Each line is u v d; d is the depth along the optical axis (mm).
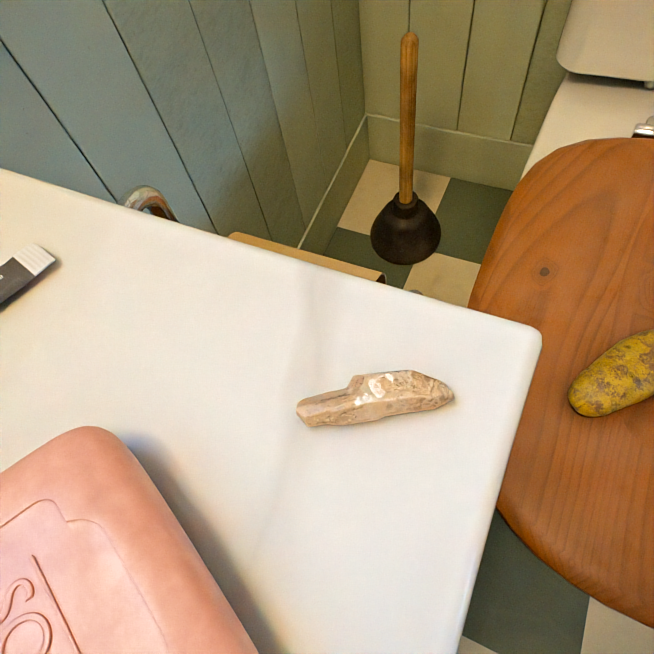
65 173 495
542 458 493
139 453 169
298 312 184
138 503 139
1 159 439
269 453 164
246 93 716
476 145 1101
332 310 182
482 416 162
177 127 611
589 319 541
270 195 861
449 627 142
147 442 170
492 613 851
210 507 160
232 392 174
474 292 576
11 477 143
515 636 837
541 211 601
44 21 442
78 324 191
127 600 127
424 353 172
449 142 1120
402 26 960
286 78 799
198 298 190
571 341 534
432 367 170
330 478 159
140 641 124
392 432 163
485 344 171
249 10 674
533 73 943
